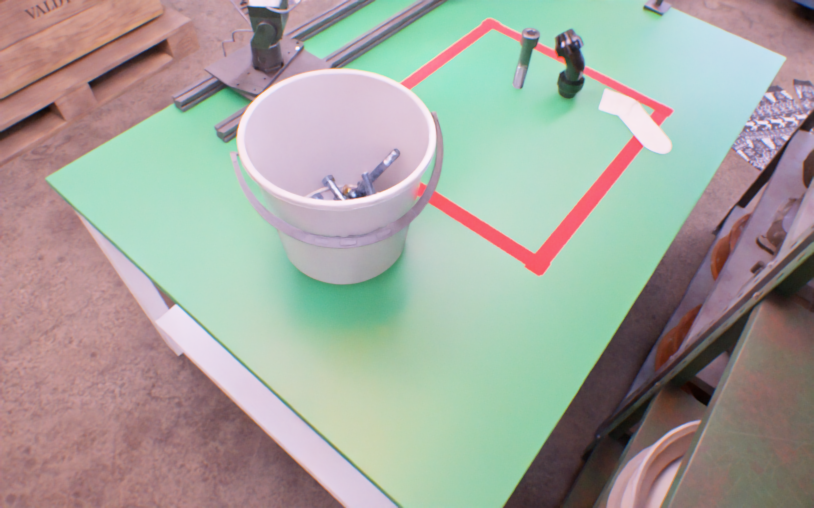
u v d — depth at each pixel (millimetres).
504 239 977
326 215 714
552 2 1472
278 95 817
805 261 750
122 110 2169
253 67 1142
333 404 779
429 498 714
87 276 1711
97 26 2083
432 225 985
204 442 1441
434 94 1203
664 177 1101
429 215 998
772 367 731
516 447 761
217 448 1434
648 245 993
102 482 1364
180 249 917
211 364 1328
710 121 1218
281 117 845
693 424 928
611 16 1452
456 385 809
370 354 829
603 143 1148
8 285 1673
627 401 1348
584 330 879
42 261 1732
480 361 835
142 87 2259
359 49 1247
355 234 762
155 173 1013
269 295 877
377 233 764
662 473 930
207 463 1410
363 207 710
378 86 847
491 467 743
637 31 1418
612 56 1341
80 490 1349
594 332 878
